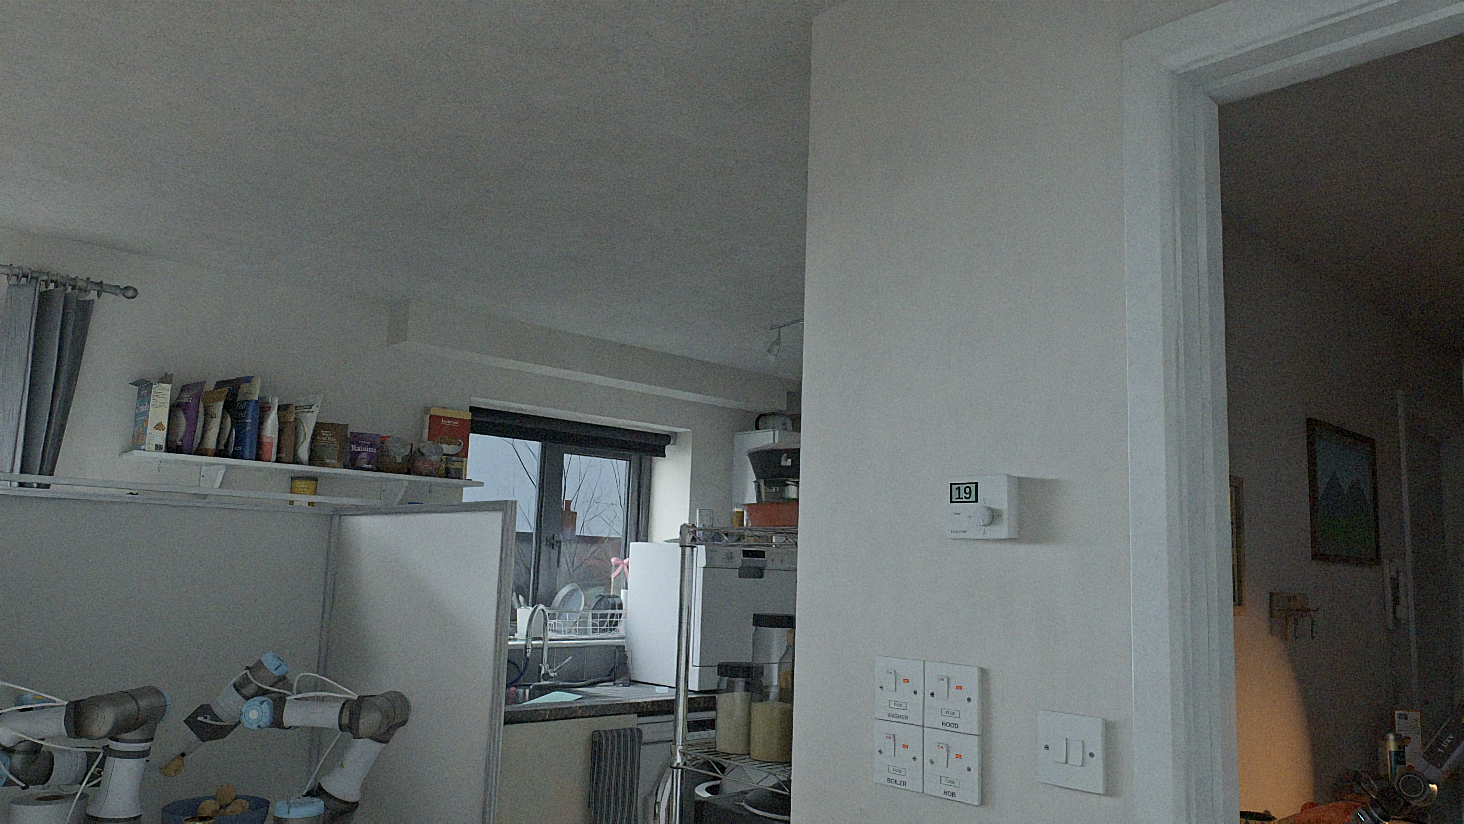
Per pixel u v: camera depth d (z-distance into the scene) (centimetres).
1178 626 117.9
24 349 297.9
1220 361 126.6
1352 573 308.9
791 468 188.4
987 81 148.5
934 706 141.2
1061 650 129.4
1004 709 134.3
